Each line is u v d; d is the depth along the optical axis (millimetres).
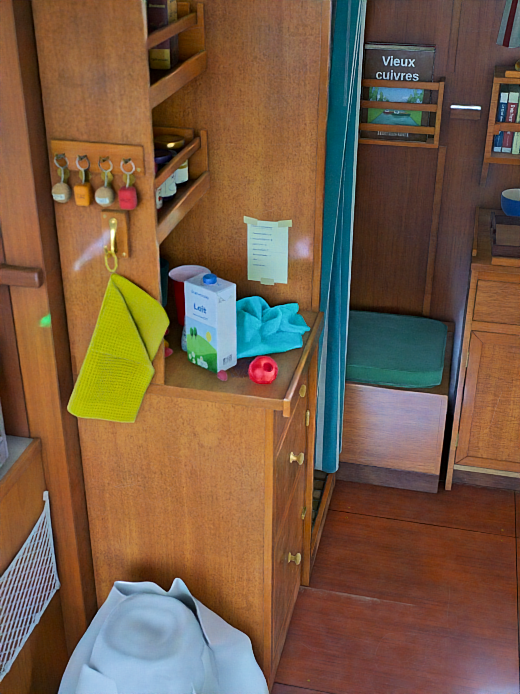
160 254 2172
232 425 1851
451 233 3023
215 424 1860
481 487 2958
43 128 1641
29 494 1887
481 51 2741
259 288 2154
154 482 1969
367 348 2859
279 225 2066
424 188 2974
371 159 2969
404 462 2910
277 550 2061
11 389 1861
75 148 1634
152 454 1934
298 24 1854
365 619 2445
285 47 1881
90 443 1959
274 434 1855
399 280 3143
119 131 1610
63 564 2063
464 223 2998
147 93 1567
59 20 1542
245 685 1983
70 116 1619
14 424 1903
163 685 1706
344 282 2579
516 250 2582
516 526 2787
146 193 1654
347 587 2551
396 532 2760
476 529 2774
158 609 1871
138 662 1699
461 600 2509
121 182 1656
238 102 1957
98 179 1663
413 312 3187
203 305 1829
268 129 1970
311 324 2087
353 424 2887
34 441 1887
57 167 1660
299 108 1933
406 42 2777
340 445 2846
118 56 1548
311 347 1997
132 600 1869
